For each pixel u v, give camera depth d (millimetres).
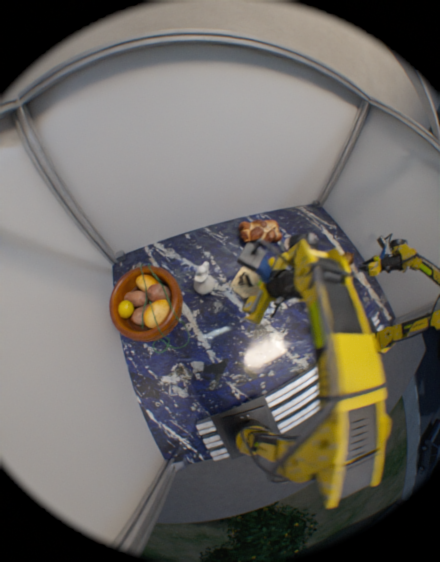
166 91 230
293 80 240
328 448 71
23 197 165
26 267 186
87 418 203
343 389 96
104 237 572
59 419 134
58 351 224
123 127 274
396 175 366
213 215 741
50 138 168
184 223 714
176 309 480
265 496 602
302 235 271
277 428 384
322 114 367
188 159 455
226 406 458
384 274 628
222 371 512
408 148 231
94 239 521
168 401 457
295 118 388
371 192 544
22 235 175
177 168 470
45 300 231
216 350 544
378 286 670
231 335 568
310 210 889
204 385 489
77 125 194
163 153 402
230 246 736
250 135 435
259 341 560
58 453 78
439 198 200
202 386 487
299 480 75
